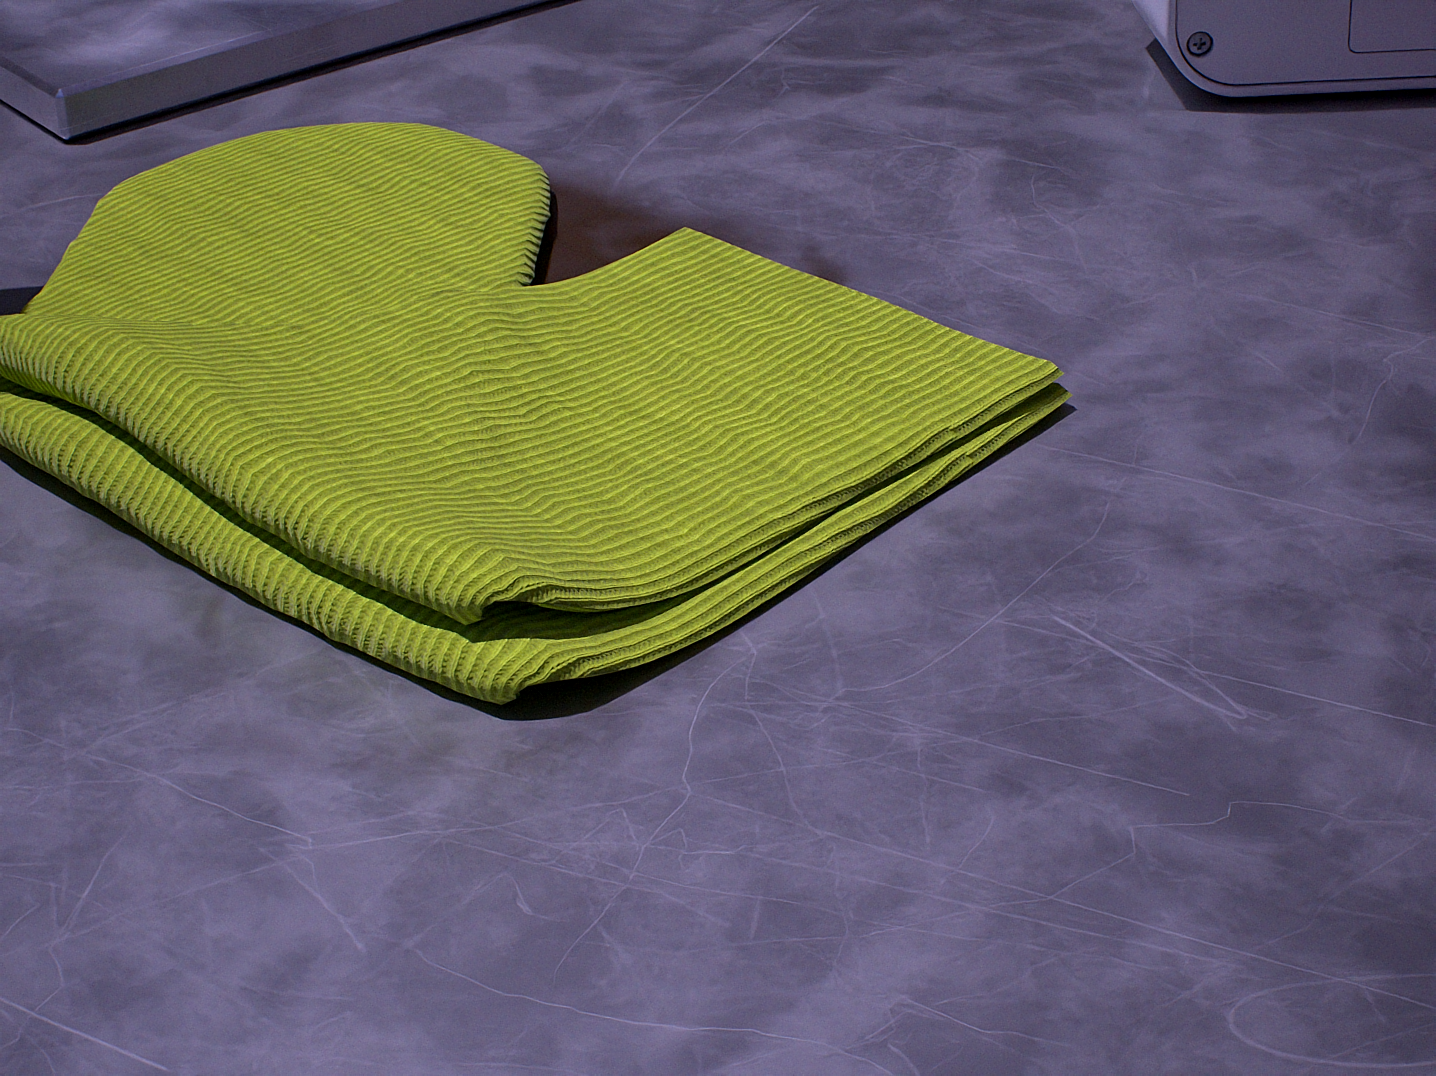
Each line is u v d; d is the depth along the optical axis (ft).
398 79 1.933
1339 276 1.574
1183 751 1.160
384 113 1.874
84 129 1.855
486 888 1.097
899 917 1.069
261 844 1.129
